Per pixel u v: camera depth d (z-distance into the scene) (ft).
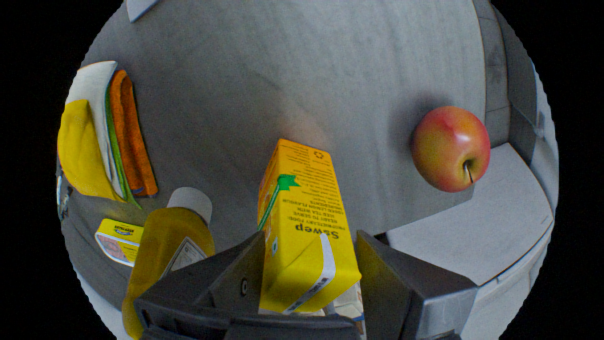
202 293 0.191
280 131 0.576
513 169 3.524
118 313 0.895
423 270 0.233
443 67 0.488
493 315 3.236
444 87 0.523
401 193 0.747
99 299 0.773
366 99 0.539
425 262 0.254
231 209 0.727
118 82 0.381
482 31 2.642
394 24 0.424
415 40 0.447
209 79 0.474
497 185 3.489
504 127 3.941
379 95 0.534
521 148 3.643
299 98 0.527
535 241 2.321
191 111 0.516
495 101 3.540
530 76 2.221
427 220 3.647
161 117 0.512
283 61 0.470
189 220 0.556
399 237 3.627
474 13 0.375
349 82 0.510
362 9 0.404
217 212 0.731
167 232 0.480
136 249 0.705
